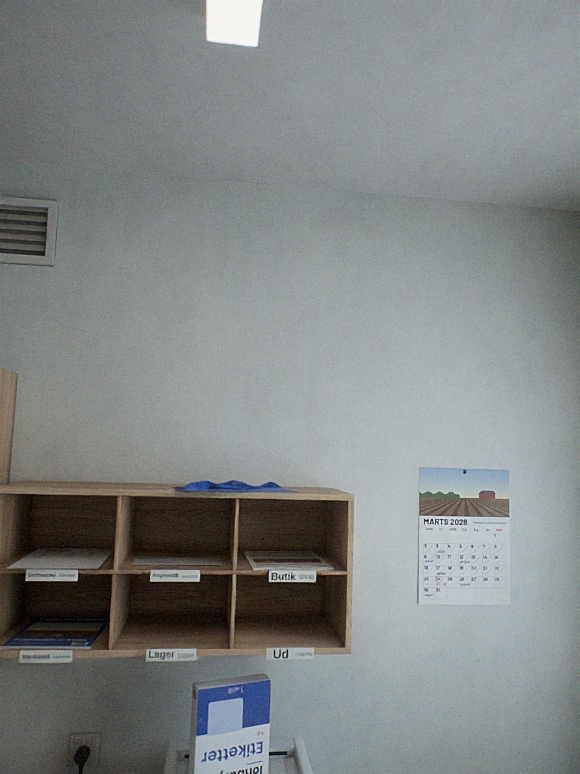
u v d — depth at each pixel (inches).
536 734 73.88
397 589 73.42
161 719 68.42
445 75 53.62
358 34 48.73
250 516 71.75
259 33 48.98
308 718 70.54
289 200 76.56
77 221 72.79
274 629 65.72
